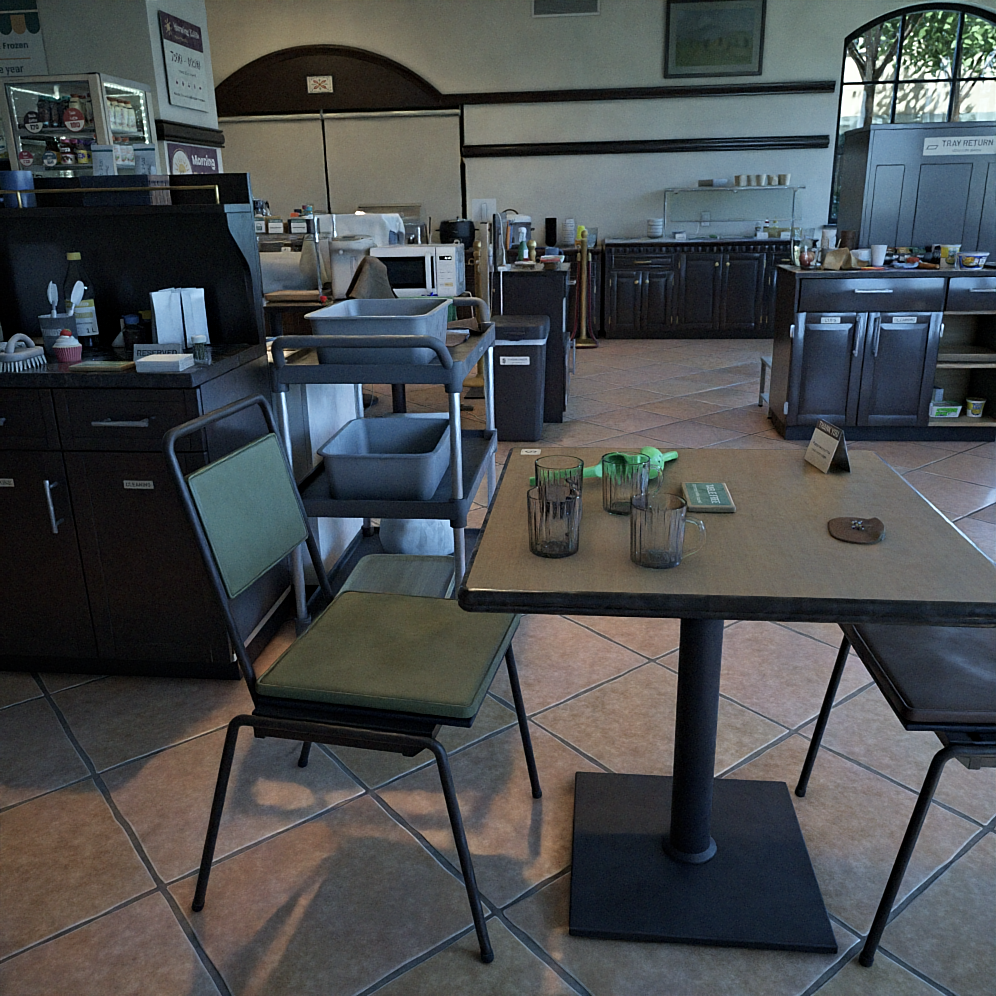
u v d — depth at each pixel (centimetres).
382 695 143.8
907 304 433.5
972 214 463.8
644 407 545.8
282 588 269.6
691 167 816.0
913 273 427.1
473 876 145.9
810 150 800.8
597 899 159.9
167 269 248.3
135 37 486.4
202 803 191.8
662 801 185.5
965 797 188.7
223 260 245.8
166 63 500.4
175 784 198.3
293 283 529.0
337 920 159.7
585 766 201.6
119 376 209.1
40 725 222.1
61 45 492.0
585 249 764.1
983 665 148.6
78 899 165.8
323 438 276.8
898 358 441.8
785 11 769.0
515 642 258.8
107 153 232.7
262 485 163.5
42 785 198.9
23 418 217.8
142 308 252.6
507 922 158.7
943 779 194.6
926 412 448.3
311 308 461.7
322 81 824.4
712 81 792.1
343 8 806.6
